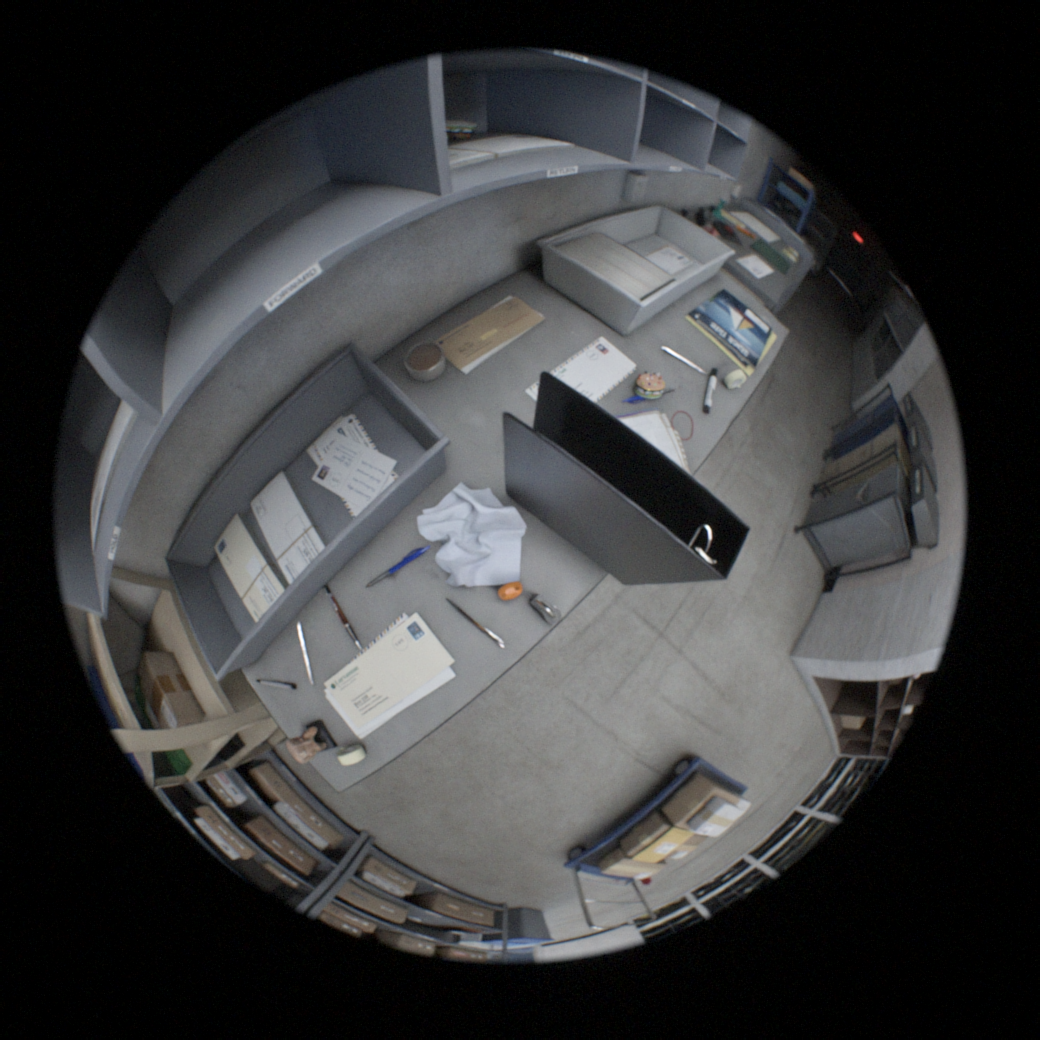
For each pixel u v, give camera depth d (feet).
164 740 0.492
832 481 4.582
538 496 1.502
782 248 3.020
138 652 1.335
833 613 3.772
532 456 1.147
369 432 2.007
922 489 1.422
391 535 1.859
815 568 4.631
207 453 1.498
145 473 1.061
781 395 5.574
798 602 4.487
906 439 2.458
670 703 4.177
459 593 1.782
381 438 1.995
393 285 1.747
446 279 2.012
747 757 3.757
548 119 0.700
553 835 3.562
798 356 5.961
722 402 2.098
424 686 1.635
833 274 9.047
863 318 7.988
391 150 0.491
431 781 3.872
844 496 3.887
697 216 2.546
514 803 3.779
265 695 1.580
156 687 0.982
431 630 1.730
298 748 1.226
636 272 1.972
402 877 2.681
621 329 2.171
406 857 3.294
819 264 6.825
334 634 1.711
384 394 1.815
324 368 1.670
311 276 0.577
